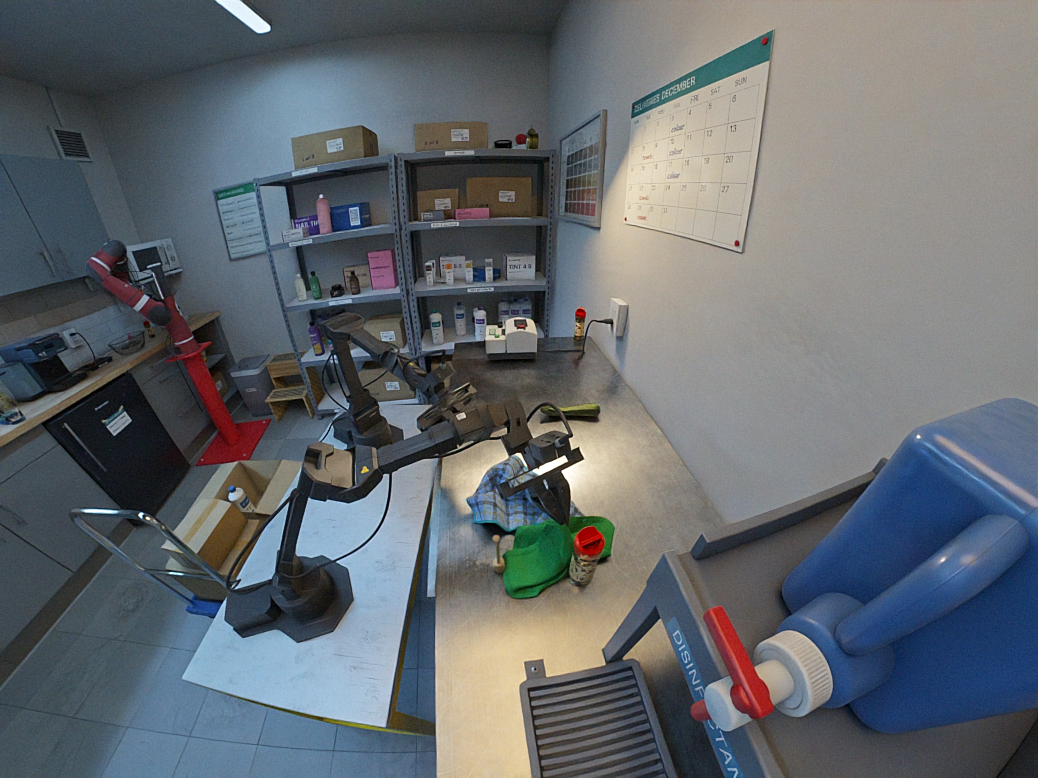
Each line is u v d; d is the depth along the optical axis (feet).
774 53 1.068
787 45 0.987
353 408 2.974
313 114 5.011
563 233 5.840
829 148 0.987
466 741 0.973
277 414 7.370
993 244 0.523
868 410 1.027
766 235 1.502
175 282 6.015
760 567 0.761
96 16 1.941
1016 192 0.443
